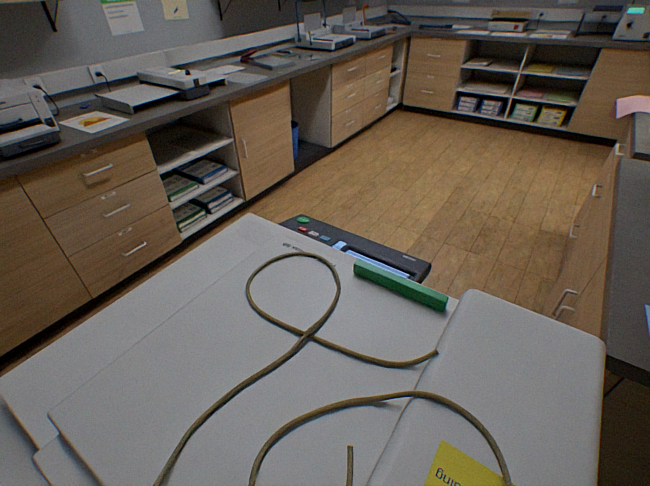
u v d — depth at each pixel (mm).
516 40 3389
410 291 409
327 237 747
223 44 2652
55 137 1517
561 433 278
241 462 282
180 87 1979
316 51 3099
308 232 767
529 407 294
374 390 327
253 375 337
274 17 3013
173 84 2001
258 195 2851
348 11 3579
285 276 450
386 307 405
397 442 277
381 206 2740
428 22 4278
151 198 1978
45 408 385
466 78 4176
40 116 1563
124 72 2151
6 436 383
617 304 762
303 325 388
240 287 437
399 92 4310
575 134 3585
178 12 2326
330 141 3375
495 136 3770
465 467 260
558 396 301
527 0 3656
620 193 1115
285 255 477
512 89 3879
